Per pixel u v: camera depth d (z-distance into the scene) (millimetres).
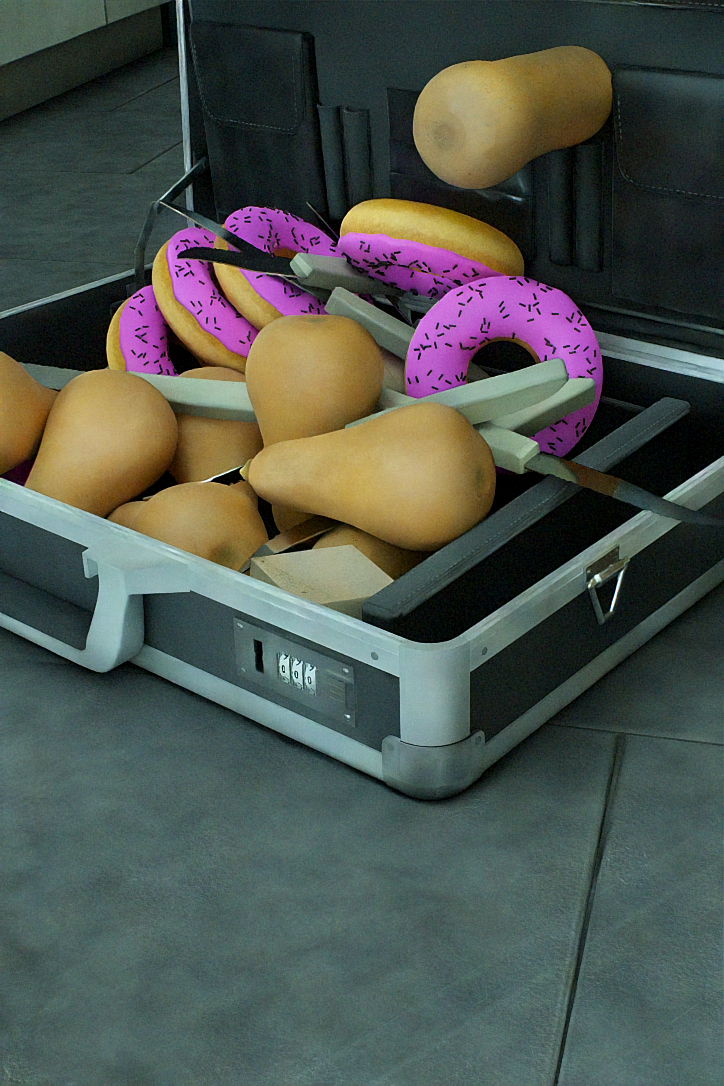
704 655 690
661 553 674
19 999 507
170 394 796
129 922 540
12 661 702
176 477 808
